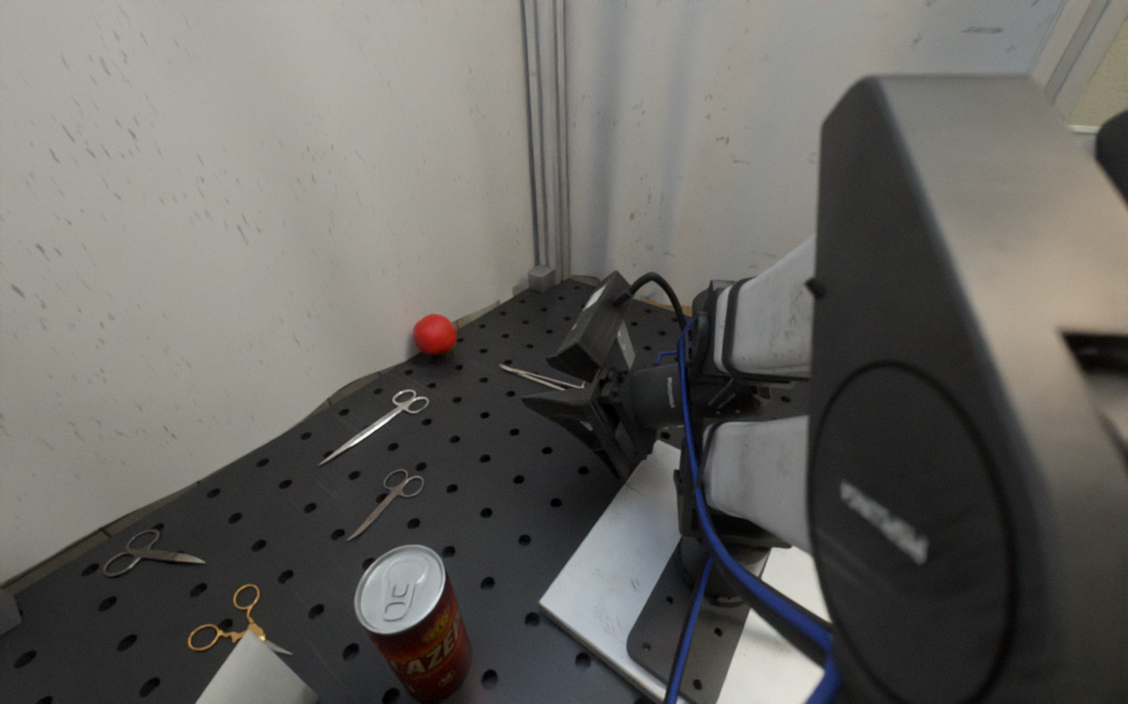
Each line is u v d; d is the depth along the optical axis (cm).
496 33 61.5
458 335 70.6
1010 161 7.3
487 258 74.1
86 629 35.8
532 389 59.6
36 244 32.8
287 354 51.7
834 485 9.2
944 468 6.1
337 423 54.7
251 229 45.2
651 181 69.4
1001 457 5.2
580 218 80.9
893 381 7.4
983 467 5.5
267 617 36.4
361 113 50.0
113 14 33.0
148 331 39.9
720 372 28.4
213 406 46.3
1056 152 7.4
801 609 31.1
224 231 43.0
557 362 47.0
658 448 49.0
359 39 48.0
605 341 34.8
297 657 34.0
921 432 6.6
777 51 52.9
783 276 19.3
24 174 31.3
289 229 48.1
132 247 37.2
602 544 39.8
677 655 26.2
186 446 45.6
